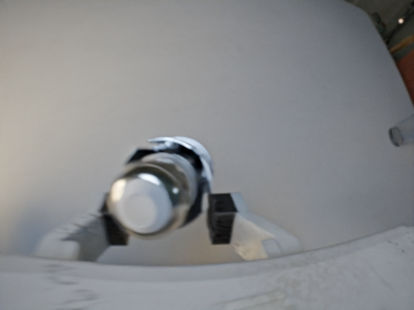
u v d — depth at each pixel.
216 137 0.382
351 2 1.916
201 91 0.406
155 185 0.064
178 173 0.078
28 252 0.251
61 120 0.329
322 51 0.539
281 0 0.590
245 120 0.405
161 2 0.472
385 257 0.053
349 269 0.050
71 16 0.406
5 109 0.307
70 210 0.290
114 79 0.376
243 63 0.452
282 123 0.422
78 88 0.354
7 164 0.281
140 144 0.349
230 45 0.463
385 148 0.480
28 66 0.344
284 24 0.541
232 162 0.373
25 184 0.281
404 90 0.611
